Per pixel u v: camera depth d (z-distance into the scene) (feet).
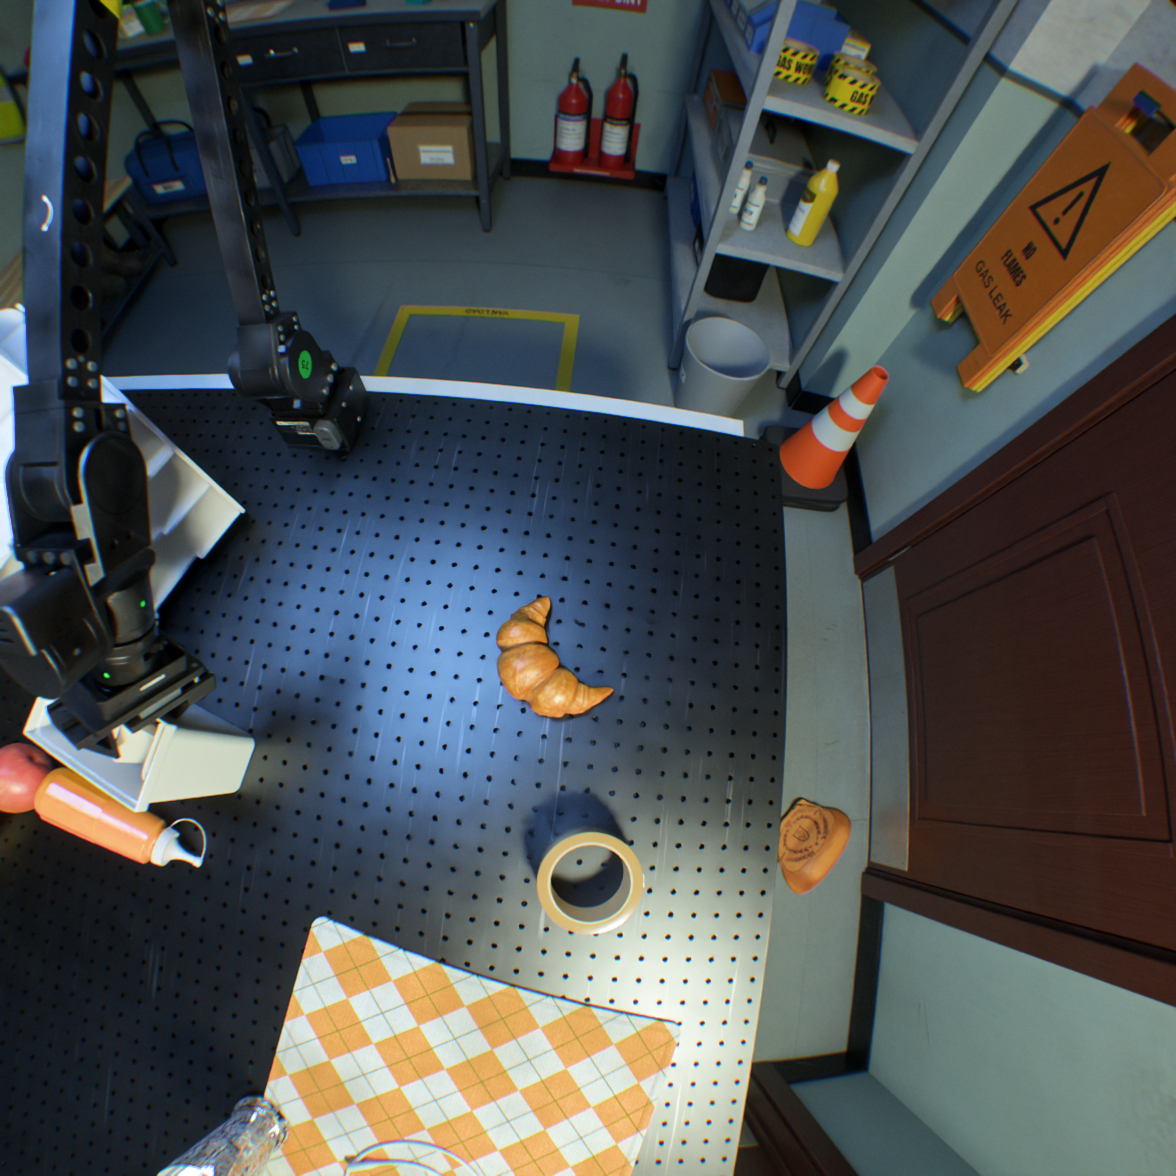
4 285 3.760
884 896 3.496
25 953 1.193
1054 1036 1.738
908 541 3.982
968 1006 2.359
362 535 1.853
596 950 1.452
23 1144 0.949
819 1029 3.412
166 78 4.629
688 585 1.880
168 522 1.481
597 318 5.694
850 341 4.360
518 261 5.984
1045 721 2.361
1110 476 2.031
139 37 3.284
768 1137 2.586
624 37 4.638
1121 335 1.886
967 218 2.844
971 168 2.483
